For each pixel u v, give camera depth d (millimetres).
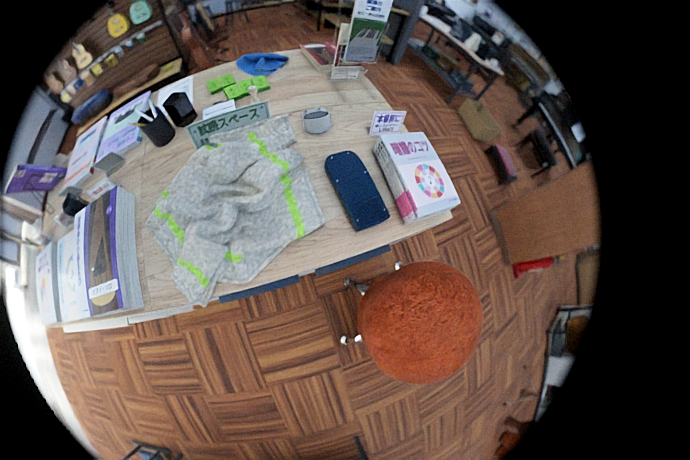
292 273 383
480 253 1133
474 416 779
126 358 899
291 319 1029
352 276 1090
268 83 516
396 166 380
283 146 433
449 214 422
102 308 279
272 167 387
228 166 387
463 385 885
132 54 977
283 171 387
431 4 1866
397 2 941
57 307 307
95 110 1125
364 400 904
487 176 1312
